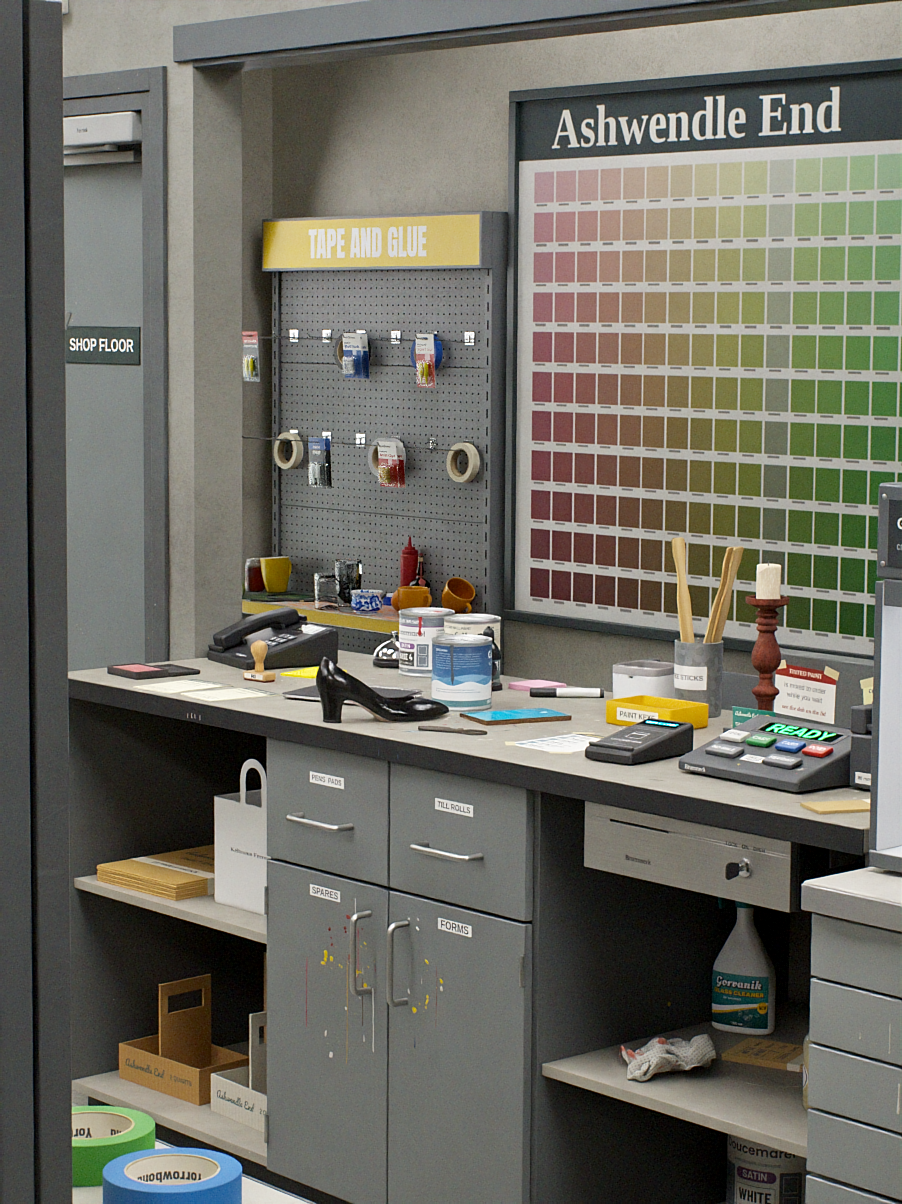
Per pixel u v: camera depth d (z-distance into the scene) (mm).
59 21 1893
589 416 7161
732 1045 4234
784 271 6610
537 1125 4127
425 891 4259
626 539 7087
